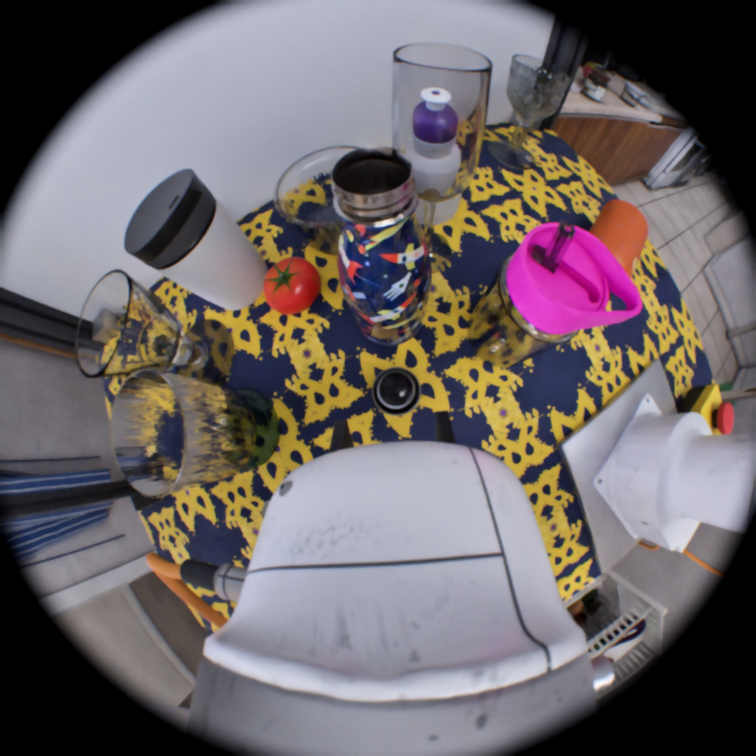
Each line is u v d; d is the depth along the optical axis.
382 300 0.166
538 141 0.303
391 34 0.142
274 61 0.140
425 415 0.266
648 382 0.229
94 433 0.727
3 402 0.334
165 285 0.323
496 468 0.062
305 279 0.250
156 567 0.059
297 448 0.274
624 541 0.206
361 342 0.282
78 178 0.122
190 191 0.147
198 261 0.193
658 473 0.150
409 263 0.142
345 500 0.053
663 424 0.172
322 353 0.284
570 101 0.396
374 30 0.134
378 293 0.159
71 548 0.402
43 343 0.204
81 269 0.211
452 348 0.272
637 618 0.356
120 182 0.166
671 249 1.127
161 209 0.150
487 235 0.286
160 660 0.899
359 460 0.063
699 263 1.081
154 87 0.101
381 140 0.300
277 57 0.137
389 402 0.221
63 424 0.587
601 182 0.284
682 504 0.125
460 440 0.260
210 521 0.271
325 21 0.111
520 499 0.056
